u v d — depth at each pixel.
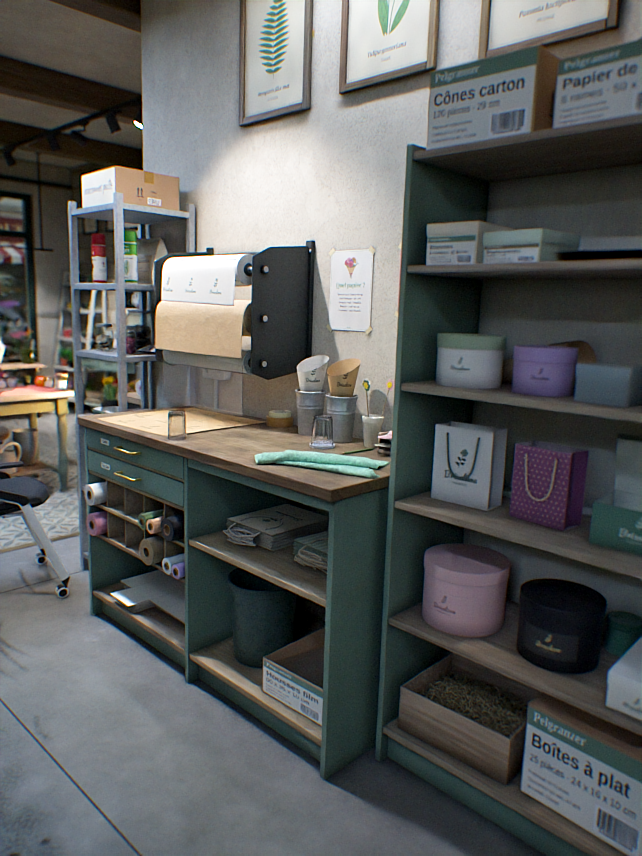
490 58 1.602
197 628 2.449
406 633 2.063
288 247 2.542
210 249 3.063
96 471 2.790
